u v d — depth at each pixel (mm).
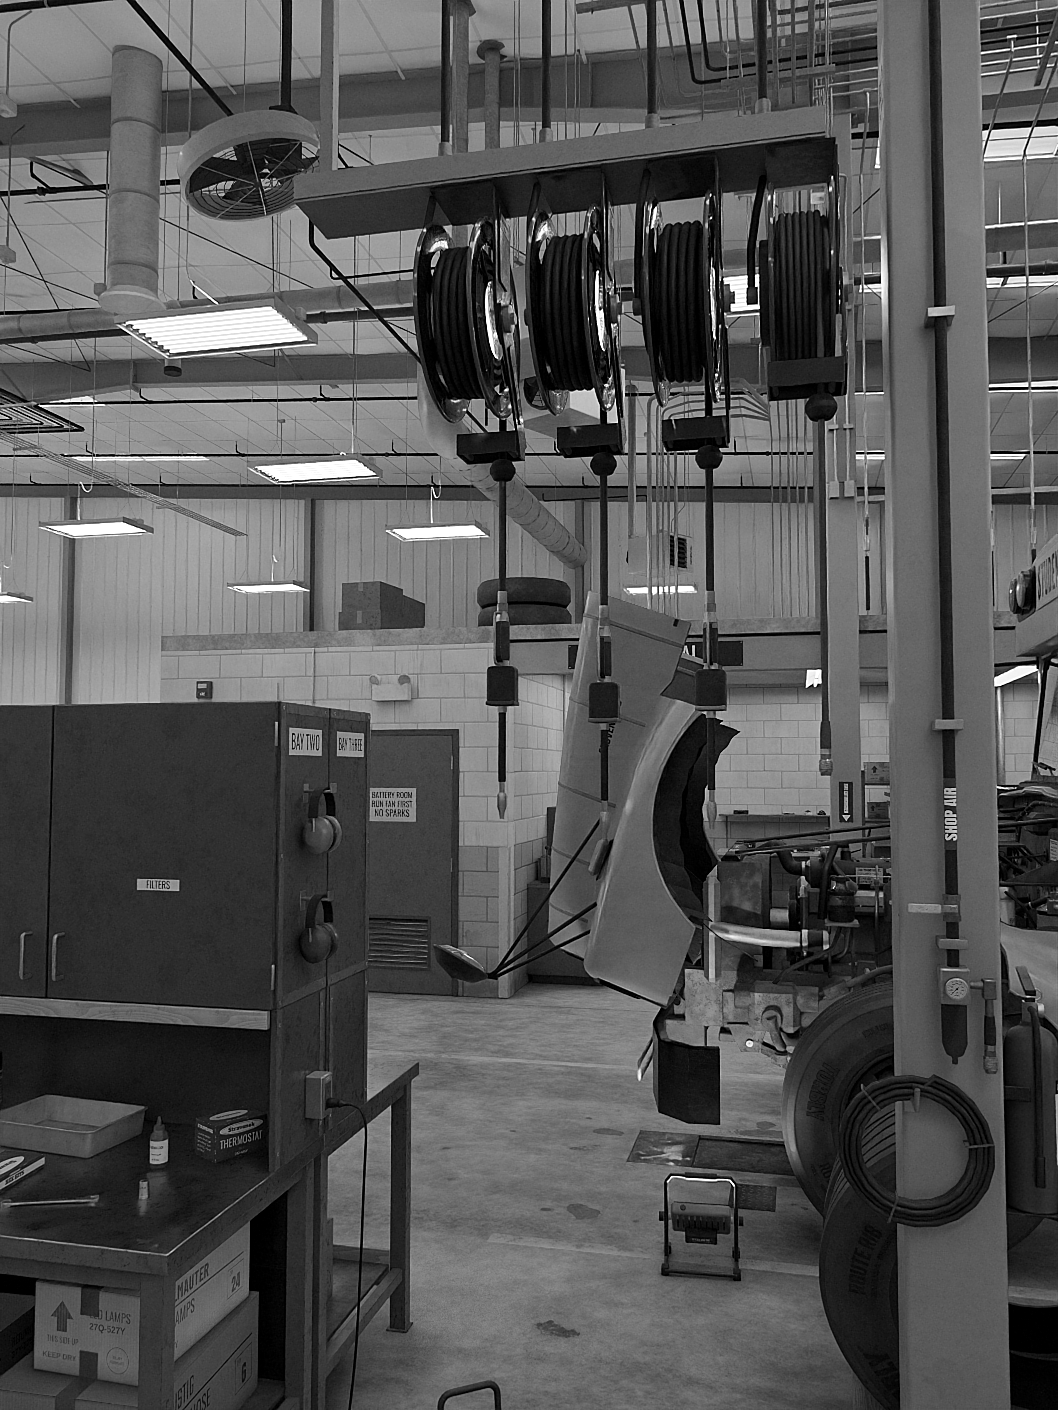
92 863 2902
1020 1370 3064
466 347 2866
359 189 3000
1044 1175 2505
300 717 2932
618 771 4870
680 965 4377
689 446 3105
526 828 9754
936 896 2565
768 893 5179
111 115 9238
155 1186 2664
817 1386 3374
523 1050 7395
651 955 4405
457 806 9227
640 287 2790
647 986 4414
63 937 2910
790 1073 4315
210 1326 2778
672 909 4384
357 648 9525
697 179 2905
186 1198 2590
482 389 2881
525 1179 5072
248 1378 2921
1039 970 4094
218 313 7716
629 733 4811
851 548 8311
